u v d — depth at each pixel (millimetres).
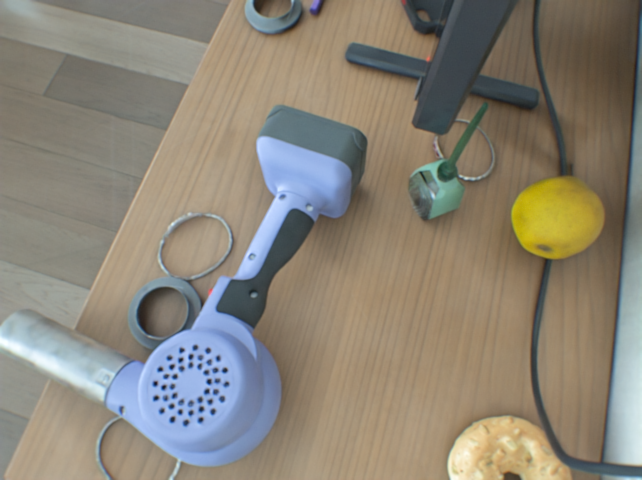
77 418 322
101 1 1123
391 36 438
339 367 335
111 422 319
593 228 315
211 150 395
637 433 293
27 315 308
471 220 375
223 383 243
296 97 414
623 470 173
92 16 1106
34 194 945
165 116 1010
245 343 272
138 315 347
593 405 327
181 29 1093
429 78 285
